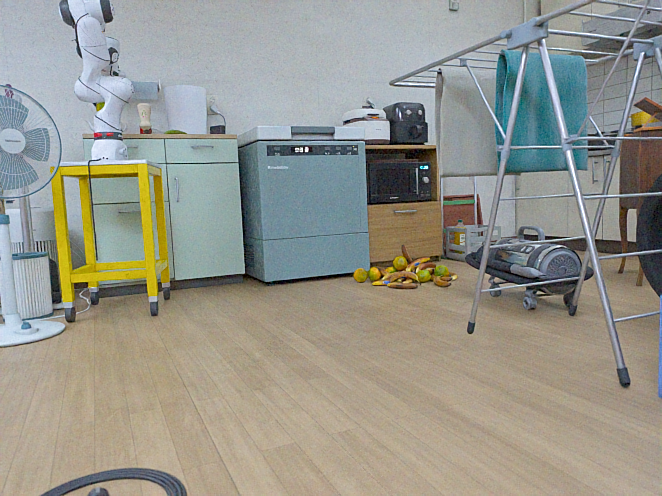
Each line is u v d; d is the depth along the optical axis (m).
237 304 2.522
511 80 1.688
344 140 3.132
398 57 3.924
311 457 1.020
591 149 3.827
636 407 1.181
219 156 2.992
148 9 3.212
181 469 0.996
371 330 1.940
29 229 2.612
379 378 1.436
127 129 3.218
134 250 2.849
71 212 3.130
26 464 1.042
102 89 2.354
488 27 4.229
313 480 0.937
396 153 3.938
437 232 3.669
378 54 3.857
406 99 3.979
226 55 3.420
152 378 1.517
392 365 1.539
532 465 0.956
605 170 3.618
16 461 1.056
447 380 1.399
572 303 2.003
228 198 3.031
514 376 1.407
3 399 1.402
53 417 1.268
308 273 3.061
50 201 3.082
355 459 1.005
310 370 1.526
